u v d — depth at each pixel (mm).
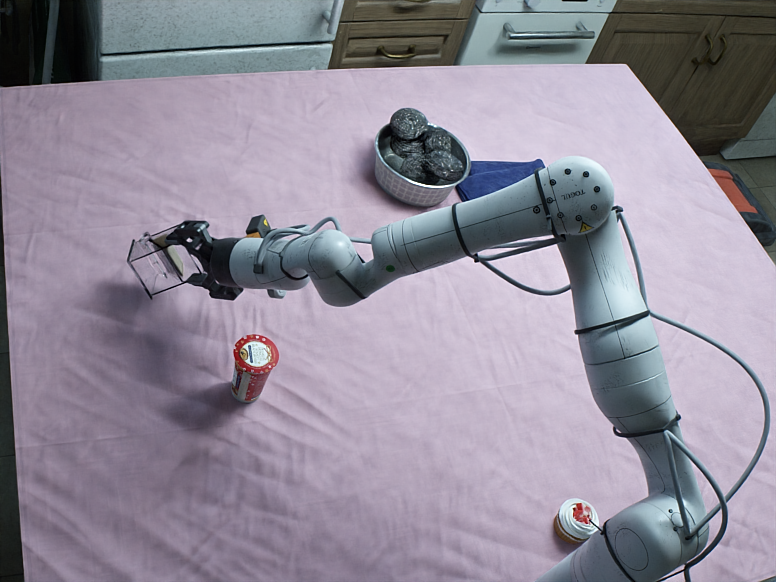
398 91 1821
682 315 1442
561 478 1220
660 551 816
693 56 2333
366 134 1718
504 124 1770
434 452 1245
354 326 1395
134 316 1387
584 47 2205
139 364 1327
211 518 1163
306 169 1638
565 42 2178
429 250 963
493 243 923
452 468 1228
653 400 843
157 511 1167
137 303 1405
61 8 2526
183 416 1269
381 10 2024
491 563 1129
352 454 1238
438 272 1482
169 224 1525
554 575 1023
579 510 1133
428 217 971
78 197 1558
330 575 1114
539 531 1162
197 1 1825
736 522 1168
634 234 1573
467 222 933
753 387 1340
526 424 1282
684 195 1660
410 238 973
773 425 1288
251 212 1555
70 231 1502
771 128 2732
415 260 976
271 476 1210
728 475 1224
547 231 883
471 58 2173
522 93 1850
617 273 895
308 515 1172
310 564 1124
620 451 1252
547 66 1930
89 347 1343
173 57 1939
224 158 1647
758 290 1493
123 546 1130
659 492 881
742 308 1460
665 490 876
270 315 1402
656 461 873
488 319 1417
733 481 1217
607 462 1239
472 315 1421
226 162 1639
